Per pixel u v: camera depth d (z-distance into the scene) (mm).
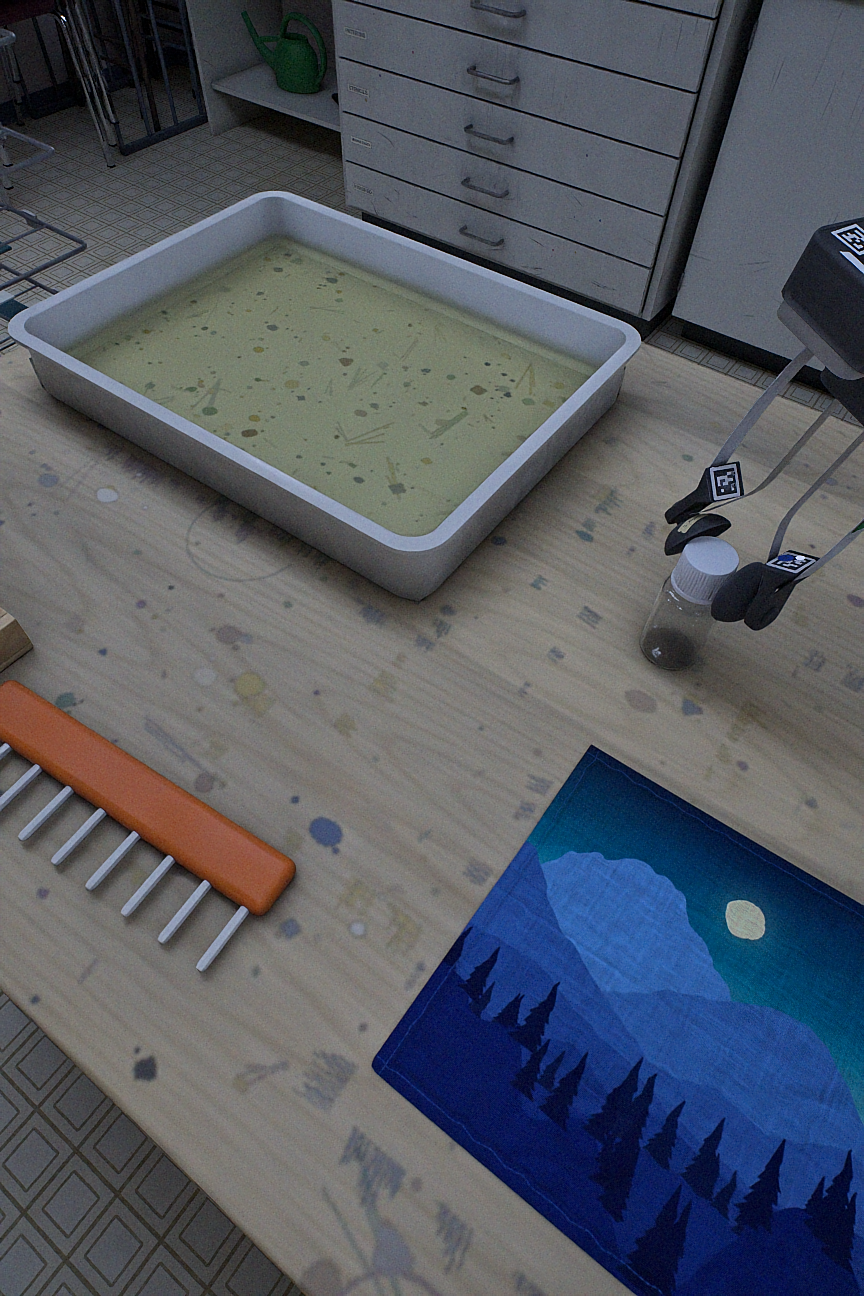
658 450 617
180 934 383
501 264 2101
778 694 480
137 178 2544
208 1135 333
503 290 653
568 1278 308
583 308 629
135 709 459
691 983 376
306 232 741
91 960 375
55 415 620
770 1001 372
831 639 507
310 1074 348
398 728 457
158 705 462
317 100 2581
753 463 611
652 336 2077
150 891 395
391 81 1918
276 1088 345
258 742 449
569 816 425
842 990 375
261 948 380
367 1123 338
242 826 418
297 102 2566
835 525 572
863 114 1479
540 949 383
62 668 475
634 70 1588
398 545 464
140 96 2586
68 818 417
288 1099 342
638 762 448
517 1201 323
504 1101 344
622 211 1793
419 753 448
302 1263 309
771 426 640
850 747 459
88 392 584
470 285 669
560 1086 348
